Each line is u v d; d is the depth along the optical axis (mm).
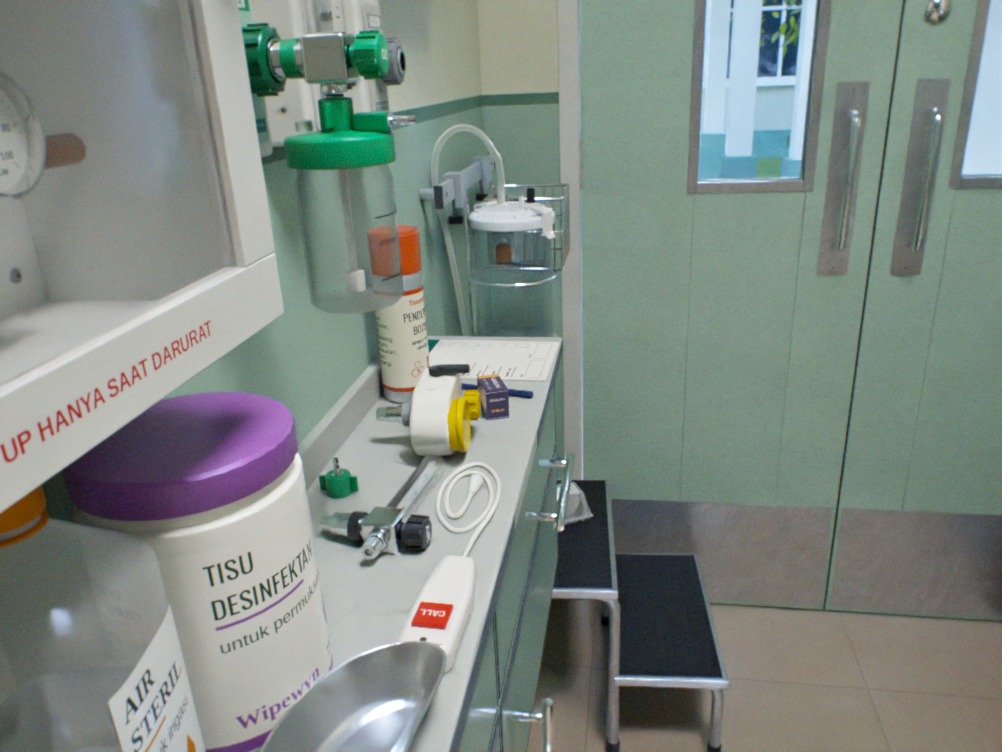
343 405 841
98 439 271
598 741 1604
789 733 1604
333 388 841
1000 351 1648
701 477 1863
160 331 306
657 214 1653
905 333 1665
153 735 342
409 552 647
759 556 1916
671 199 1637
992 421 1706
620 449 1868
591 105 1593
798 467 1815
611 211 1665
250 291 377
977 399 1693
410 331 906
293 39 512
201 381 582
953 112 1498
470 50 1497
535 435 848
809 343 1704
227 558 396
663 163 1613
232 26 356
